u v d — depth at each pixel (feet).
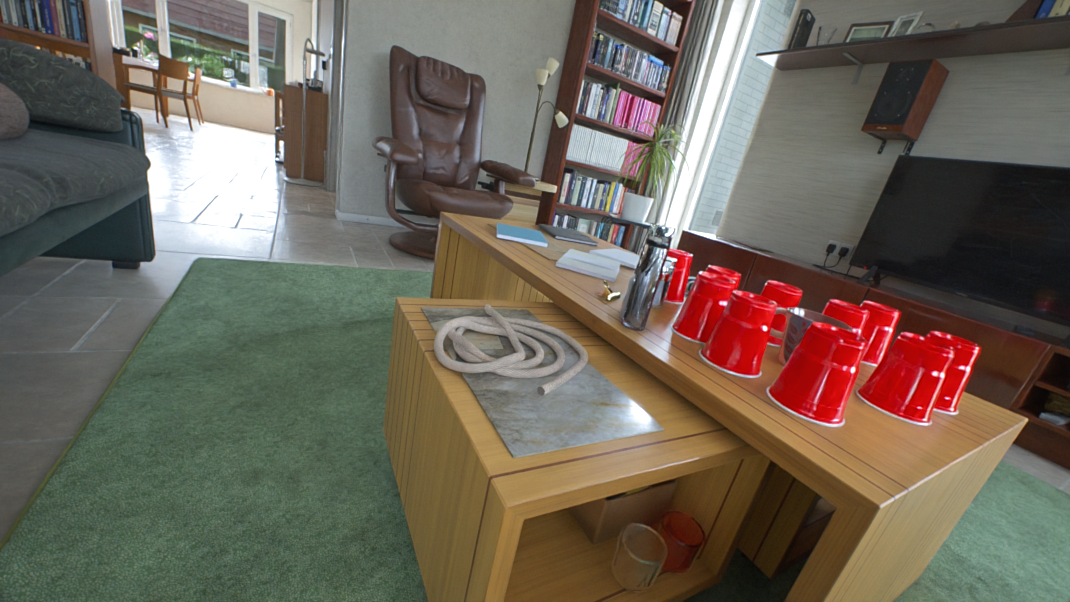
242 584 1.792
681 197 11.701
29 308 3.420
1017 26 5.436
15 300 3.484
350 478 2.451
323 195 11.127
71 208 2.852
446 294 5.055
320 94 12.346
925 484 1.475
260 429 2.663
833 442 1.561
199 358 3.229
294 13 27.454
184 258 5.094
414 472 1.943
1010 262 5.683
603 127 10.509
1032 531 3.460
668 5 10.347
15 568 1.661
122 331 3.400
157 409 2.626
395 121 7.639
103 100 3.764
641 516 2.187
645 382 2.007
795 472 1.451
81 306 3.613
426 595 1.906
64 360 2.928
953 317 5.544
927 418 1.914
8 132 2.958
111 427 2.413
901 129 6.637
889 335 2.615
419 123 7.928
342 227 8.291
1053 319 5.357
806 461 1.421
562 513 2.228
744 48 10.504
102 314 3.567
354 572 1.941
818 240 8.358
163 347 3.268
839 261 8.031
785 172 8.936
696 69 10.393
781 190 9.006
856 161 7.805
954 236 6.169
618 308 2.614
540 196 10.249
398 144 6.629
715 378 1.894
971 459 1.810
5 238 2.205
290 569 1.889
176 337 3.413
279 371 3.292
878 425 1.796
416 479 1.910
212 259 5.143
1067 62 5.677
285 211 8.503
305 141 12.612
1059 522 3.705
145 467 2.225
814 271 7.037
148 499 2.051
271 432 2.660
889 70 6.776
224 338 3.563
